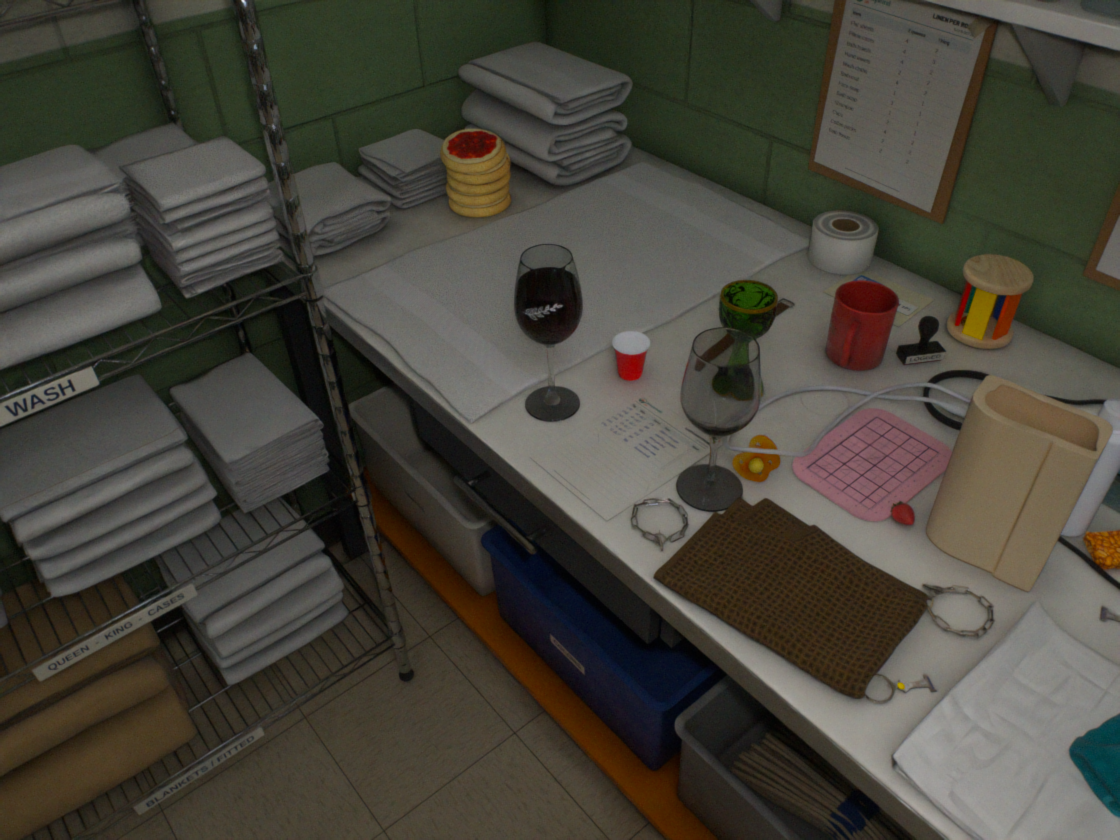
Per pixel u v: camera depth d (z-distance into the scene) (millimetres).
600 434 1115
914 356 1196
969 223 1278
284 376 1823
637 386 1186
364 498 1502
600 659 1382
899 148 1305
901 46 1230
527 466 1075
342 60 1563
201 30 1385
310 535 1695
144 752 1517
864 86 1304
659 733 1382
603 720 1532
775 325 1285
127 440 1342
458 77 1737
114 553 1347
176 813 1652
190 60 1397
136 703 1469
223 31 1407
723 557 945
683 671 1611
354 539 2083
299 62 1515
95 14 1278
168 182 1106
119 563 1343
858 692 812
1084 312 1202
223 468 1425
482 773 1703
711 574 928
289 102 1539
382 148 1615
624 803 1652
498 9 1718
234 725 1790
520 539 1106
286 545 1676
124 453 1320
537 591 1485
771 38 1401
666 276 1383
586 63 1638
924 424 1116
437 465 2035
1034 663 840
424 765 1718
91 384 1079
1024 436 823
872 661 825
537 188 1629
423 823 1631
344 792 1679
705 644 898
